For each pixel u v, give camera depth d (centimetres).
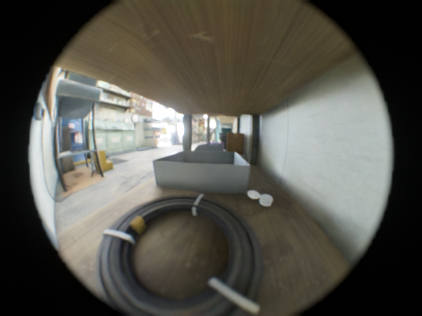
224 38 7.8
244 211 19.6
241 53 10.8
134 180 57.6
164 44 7.9
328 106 9.5
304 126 19.5
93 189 31.1
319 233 7.2
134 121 229.9
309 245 6.3
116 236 6.5
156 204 16.9
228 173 26.9
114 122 153.5
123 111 188.9
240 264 6.2
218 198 25.6
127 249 6.2
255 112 48.9
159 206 16.4
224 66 15.4
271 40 6.1
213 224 16.1
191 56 12.1
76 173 37.5
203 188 28.7
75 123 44.9
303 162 20.5
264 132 53.0
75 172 38.2
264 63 12.1
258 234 12.5
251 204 22.0
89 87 23.5
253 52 9.9
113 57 5.7
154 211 14.9
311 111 15.5
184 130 64.9
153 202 17.4
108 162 66.0
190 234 13.3
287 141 29.5
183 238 12.2
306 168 18.9
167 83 21.2
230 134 103.5
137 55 8.2
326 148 11.9
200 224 16.0
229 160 56.1
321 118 12.5
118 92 138.7
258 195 24.0
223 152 55.6
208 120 145.7
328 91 8.1
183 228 14.5
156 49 8.5
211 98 34.7
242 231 11.5
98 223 8.0
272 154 42.5
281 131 33.6
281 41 5.5
